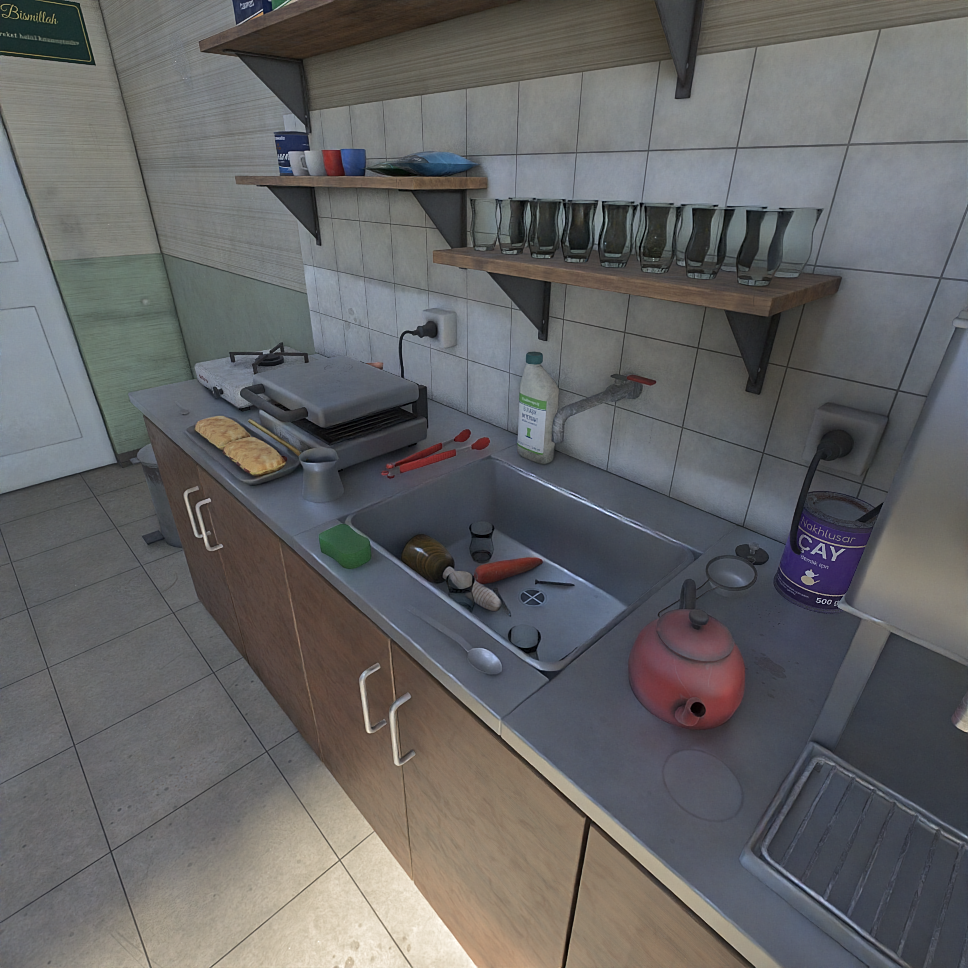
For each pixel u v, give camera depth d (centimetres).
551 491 115.8
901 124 69.3
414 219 140.4
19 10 229.9
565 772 60.0
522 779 70.6
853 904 47.4
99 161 264.1
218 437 127.0
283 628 130.3
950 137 66.6
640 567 104.9
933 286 72.1
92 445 310.0
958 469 43.2
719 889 50.2
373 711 103.3
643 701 66.7
